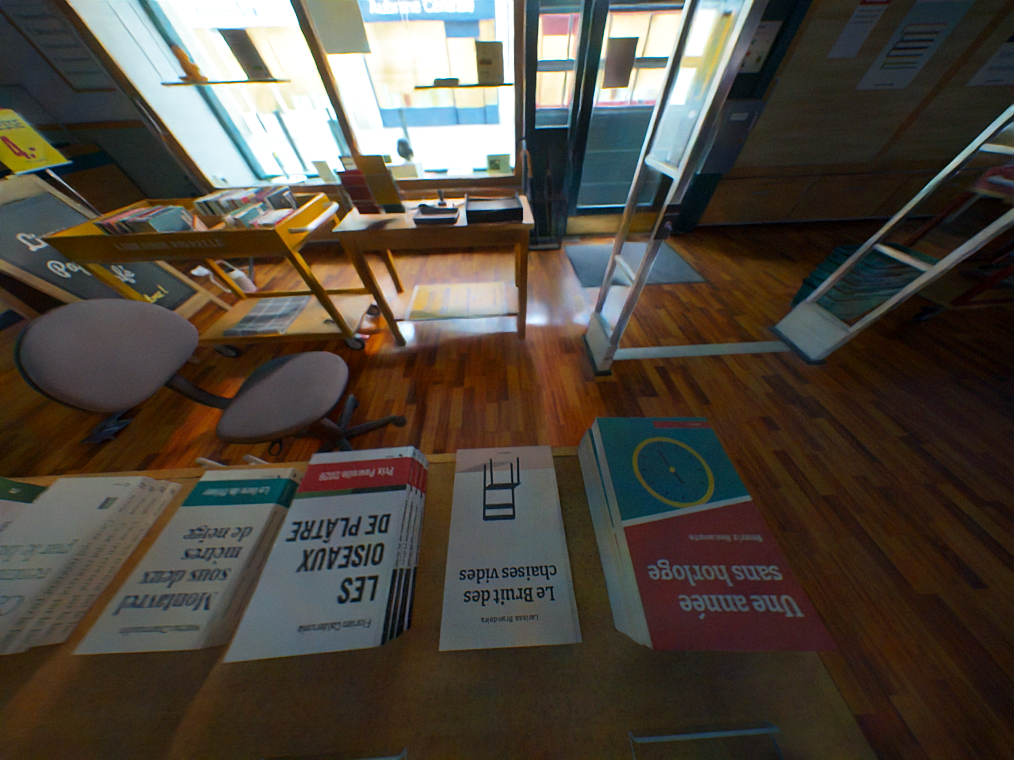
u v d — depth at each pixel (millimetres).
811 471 1194
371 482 359
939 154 2567
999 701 754
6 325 2041
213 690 291
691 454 336
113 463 1290
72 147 2387
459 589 314
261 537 360
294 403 878
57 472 1265
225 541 352
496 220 1195
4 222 1216
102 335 680
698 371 1604
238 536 356
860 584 931
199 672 300
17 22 1989
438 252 2773
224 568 333
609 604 331
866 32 1905
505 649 307
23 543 340
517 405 1466
